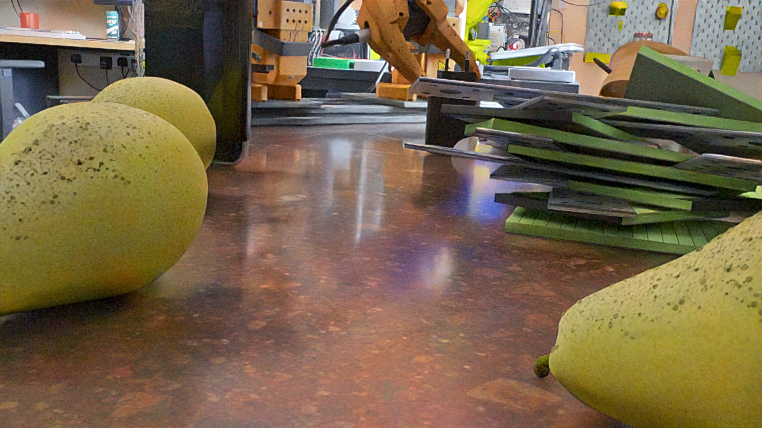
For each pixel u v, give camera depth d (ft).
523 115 1.247
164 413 0.594
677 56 2.358
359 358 0.719
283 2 2.453
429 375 0.691
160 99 1.280
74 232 0.727
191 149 0.847
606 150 1.280
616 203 1.237
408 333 0.790
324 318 0.819
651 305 0.537
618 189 1.310
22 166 0.730
